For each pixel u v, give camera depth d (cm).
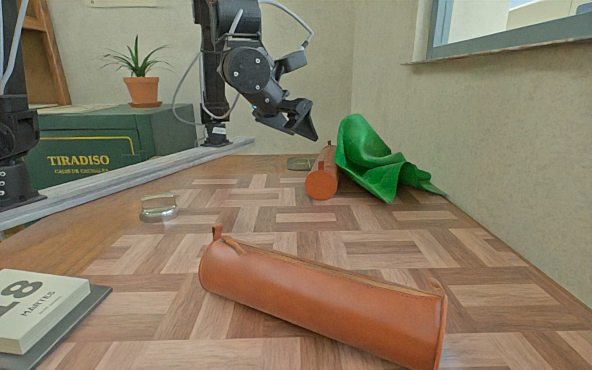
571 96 32.8
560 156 34.3
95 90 150.4
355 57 142.3
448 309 29.6
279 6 50.1
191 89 151.0
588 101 30.9
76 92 150.5
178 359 24.6
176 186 65.1
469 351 25.0
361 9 128.7
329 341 26.2
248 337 26.7
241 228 46.3
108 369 23.9
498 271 35.3
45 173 111.0
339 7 140.3
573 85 32.5
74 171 111.0
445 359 24.3
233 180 68.6
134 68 124.1
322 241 42.3
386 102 96.9
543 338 26.2
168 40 143.6
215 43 44.9
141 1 137.6
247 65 42.3
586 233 31.4
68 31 141.6
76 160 109.6
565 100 33.5
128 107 131.6
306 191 56.4
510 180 42.2
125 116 104.9
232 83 42.7
